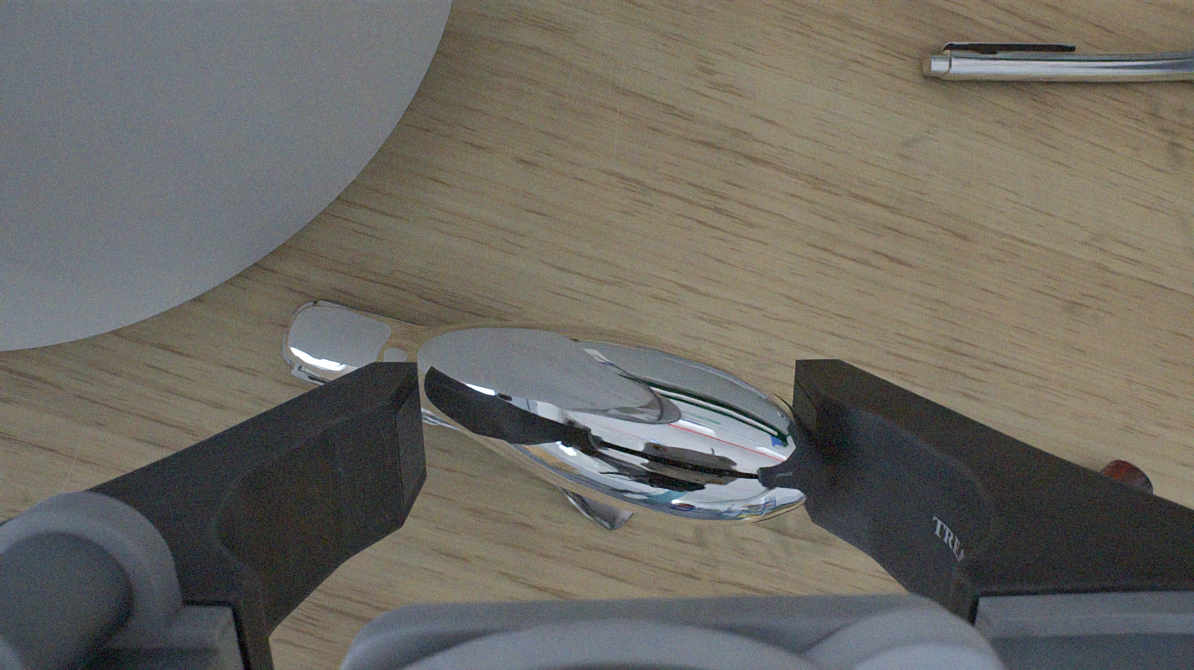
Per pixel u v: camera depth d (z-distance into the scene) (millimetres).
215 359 206
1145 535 88
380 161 218
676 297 221
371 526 133
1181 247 240
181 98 134
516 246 219
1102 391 230
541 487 210
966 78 235
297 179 190
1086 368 231
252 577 81
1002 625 75
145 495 98
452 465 208
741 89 232
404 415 140
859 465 129
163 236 168
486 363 140
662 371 131
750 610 57
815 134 232
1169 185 242
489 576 205
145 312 201
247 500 104
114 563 70
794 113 233
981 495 99
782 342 222
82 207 141
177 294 199
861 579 215
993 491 99
